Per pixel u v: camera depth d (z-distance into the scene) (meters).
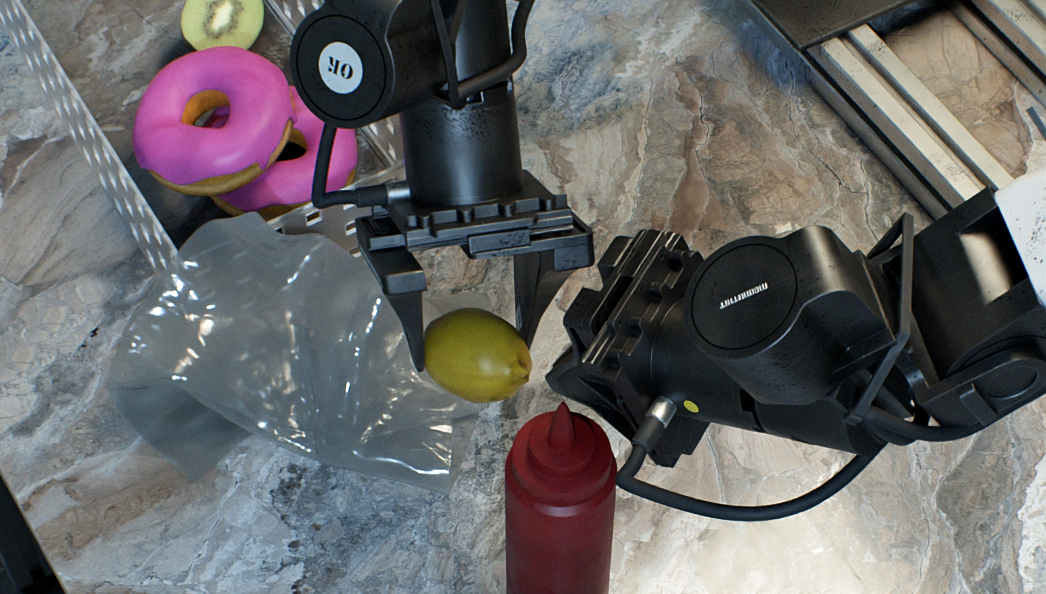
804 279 0.854
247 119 1.239
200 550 1.170
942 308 0.895
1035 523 1.203
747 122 1.366
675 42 1.404
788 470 1.216
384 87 0.923
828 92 1.370
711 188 1.333
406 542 1.178
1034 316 0.869
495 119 1.001
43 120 1.344
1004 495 1.212
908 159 1.319
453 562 1.173
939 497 1.210
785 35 1.352
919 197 1.329
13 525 1.858
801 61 1.382
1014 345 0.884
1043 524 1.202
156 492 1.190
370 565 1.169
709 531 1.191
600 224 1.313
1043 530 1.200
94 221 1.298
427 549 1.177
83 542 1.169
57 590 1.943
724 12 1.422
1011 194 0.889
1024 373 0.894
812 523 1.197
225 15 1.348
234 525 1.180
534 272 1.049
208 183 1.241
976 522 1.201
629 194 1.327
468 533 1.184
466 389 1.075
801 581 1.175
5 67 1.369
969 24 1.418
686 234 1.311
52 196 1.308
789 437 0.940
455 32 0.955
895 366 0.926
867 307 0.862
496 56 0.994
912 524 1.199
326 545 1.175
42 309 1.259
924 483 1.215
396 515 1.188
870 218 1.325
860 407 0.885
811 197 1.332
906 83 1.337
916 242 0.914
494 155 1.005
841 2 1.367
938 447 1.229
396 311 1.039
